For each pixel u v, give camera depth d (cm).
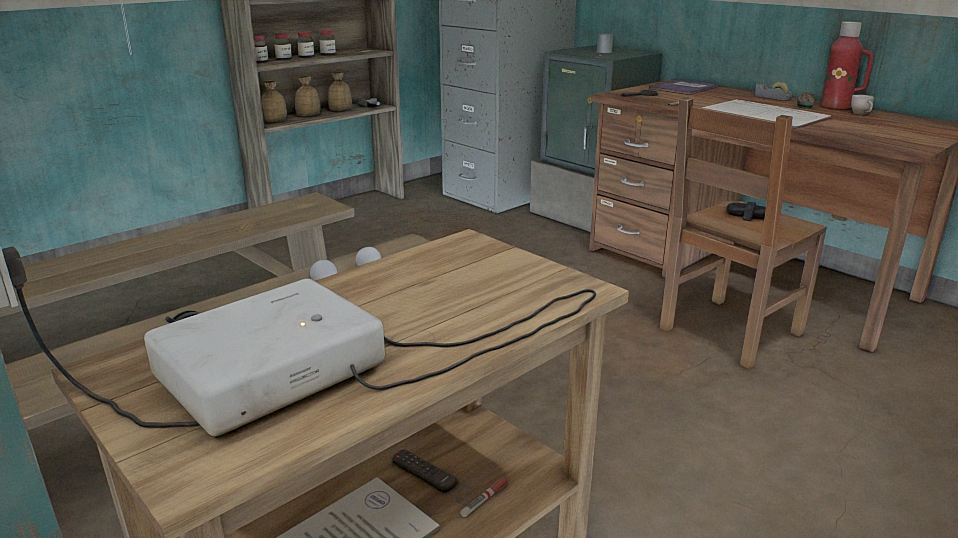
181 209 353.1
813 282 260.2
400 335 125.1
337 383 111.1
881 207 298.0
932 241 284.3
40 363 167.8
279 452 95.7
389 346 121.6
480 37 364.9
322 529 143.8
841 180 307.1
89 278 212.2
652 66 354.9
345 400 106.9
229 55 343.1
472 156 396.2
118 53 310.8
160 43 321.9
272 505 99.0
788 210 333.1
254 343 103.7
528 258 156.7
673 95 315.3
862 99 277.5
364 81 404.2
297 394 103.1
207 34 335.5
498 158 382.0
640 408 226.9
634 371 247.0
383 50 385.1
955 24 262.7
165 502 86.6
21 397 154.9
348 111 381.6
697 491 191.7
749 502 187.7
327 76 386.6
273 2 327.2
